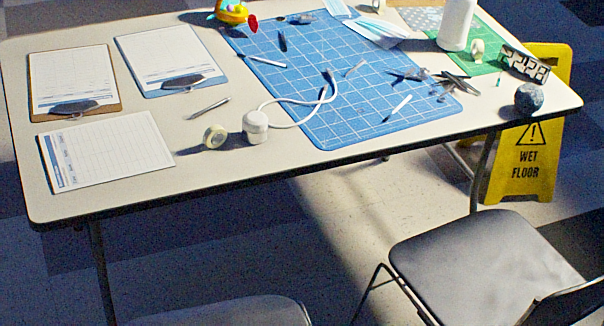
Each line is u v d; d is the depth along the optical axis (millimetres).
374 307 2354
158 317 1715
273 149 1735
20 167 1592
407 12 2307
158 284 2324
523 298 1861
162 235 2485
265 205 2651
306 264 2461
